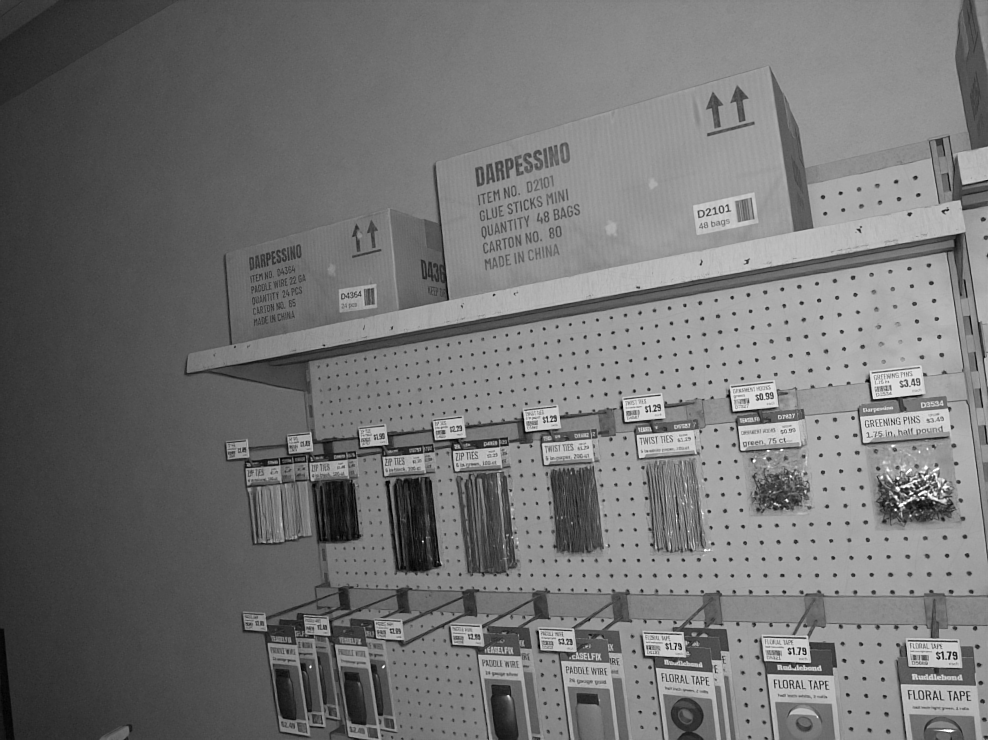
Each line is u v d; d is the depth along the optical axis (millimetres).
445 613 1471
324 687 1434
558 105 1431
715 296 1220
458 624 1126
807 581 1147
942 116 1115
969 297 1046
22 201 2349
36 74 2322
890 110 1151
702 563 1227
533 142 1063
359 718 1309
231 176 1869
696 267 930
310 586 1731
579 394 1336
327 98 1716
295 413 1755
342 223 1254
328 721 1704
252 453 1824
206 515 1905
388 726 1355
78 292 2188
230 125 1873
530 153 1065
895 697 1083
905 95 1140
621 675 1137
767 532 1177
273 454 1790
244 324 1351
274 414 1789
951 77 1109
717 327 1218
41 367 2284
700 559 1279
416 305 1249
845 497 1122
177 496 1961
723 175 939
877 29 1159
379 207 1639
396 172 1617
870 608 1064
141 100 2052
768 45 1242
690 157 958
